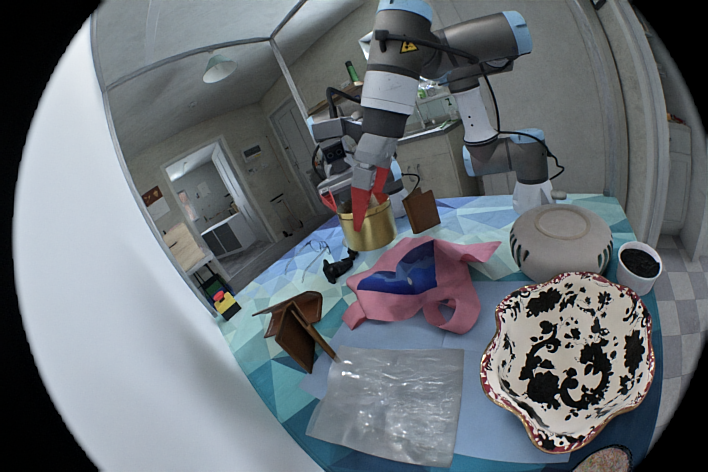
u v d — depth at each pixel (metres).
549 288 0.242
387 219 0.296
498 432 0.167
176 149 2.380
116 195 0.258
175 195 2.445
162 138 2.131
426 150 1.637
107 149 0.276
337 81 2.230
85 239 0.091
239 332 0.533
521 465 0.117
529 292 0.256
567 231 0.288
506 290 0.343
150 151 2.080
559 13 0.414
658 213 0.402
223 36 1.105
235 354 0.456
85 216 0.103
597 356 0.159
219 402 0.166
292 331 0.355
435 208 0.611
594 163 0.757
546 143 0.901
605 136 0.634
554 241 0.288
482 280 0.389
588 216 0.287
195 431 0.087
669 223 0.550
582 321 0.210
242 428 0.154
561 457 0.096
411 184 1.914
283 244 3.501
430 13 0.158
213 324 0.542
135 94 0.951
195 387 0.147
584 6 0.273
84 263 0.078
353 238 0.302
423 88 1.830
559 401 0.151
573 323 0.219
